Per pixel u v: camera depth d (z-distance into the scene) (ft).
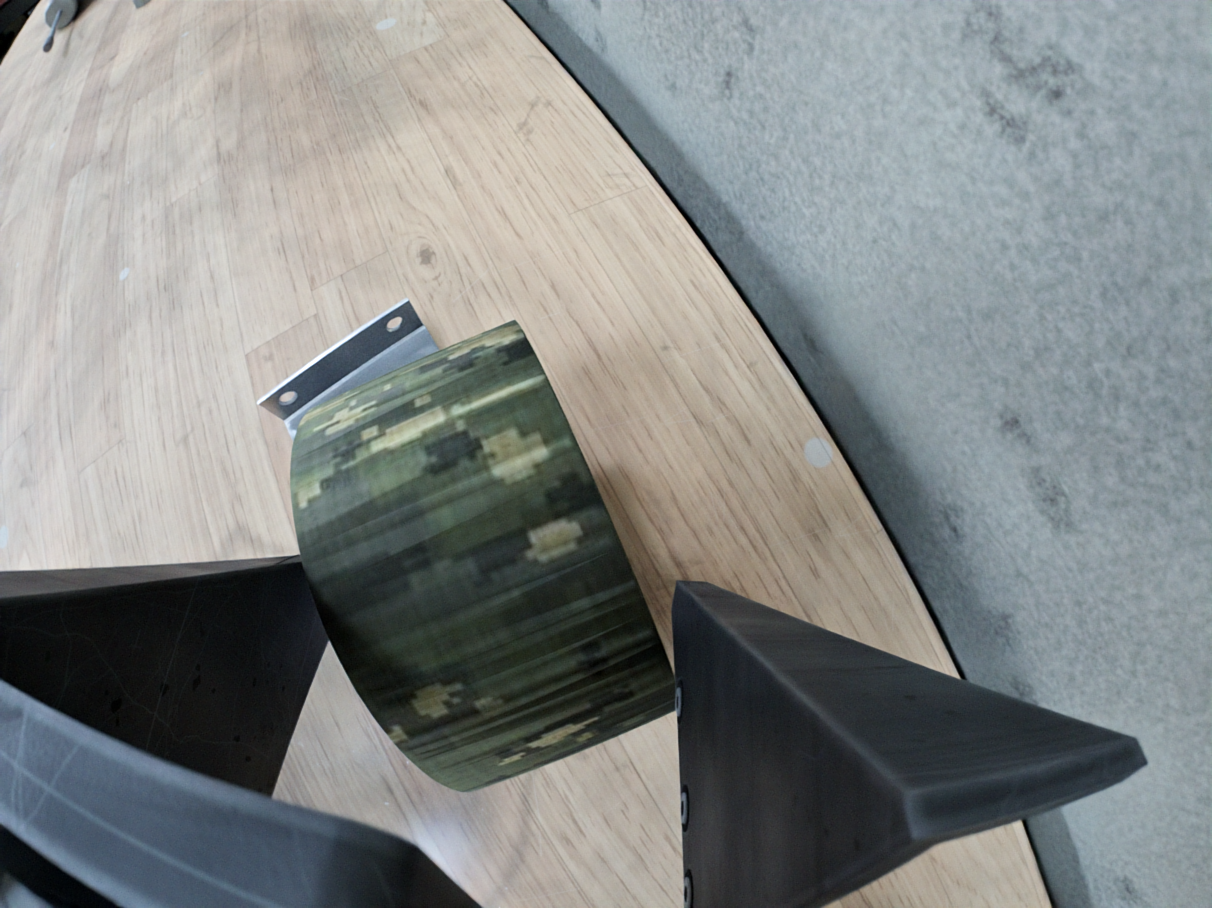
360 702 0.625
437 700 0.316
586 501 0.327
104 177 0.873
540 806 0.600
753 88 0.694
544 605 0.321
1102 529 0.478
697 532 0.697
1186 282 0.288
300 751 0.602
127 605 0.166
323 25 0.992
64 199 0.863
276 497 0.691
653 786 0.611
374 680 0.306
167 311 0.769
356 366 0.731
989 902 0.551
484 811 0.595
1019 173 0.402
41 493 0.672
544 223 0.815
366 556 0.313
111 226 0.828
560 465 0.331
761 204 0.845
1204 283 0.271
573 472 0.330
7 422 0.705
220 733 0.220
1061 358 0.458
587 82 1.188
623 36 0.919
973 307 0.548
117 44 1.072
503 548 0.319
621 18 0.884
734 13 0.624
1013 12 0.303
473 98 0.897
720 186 0.930
